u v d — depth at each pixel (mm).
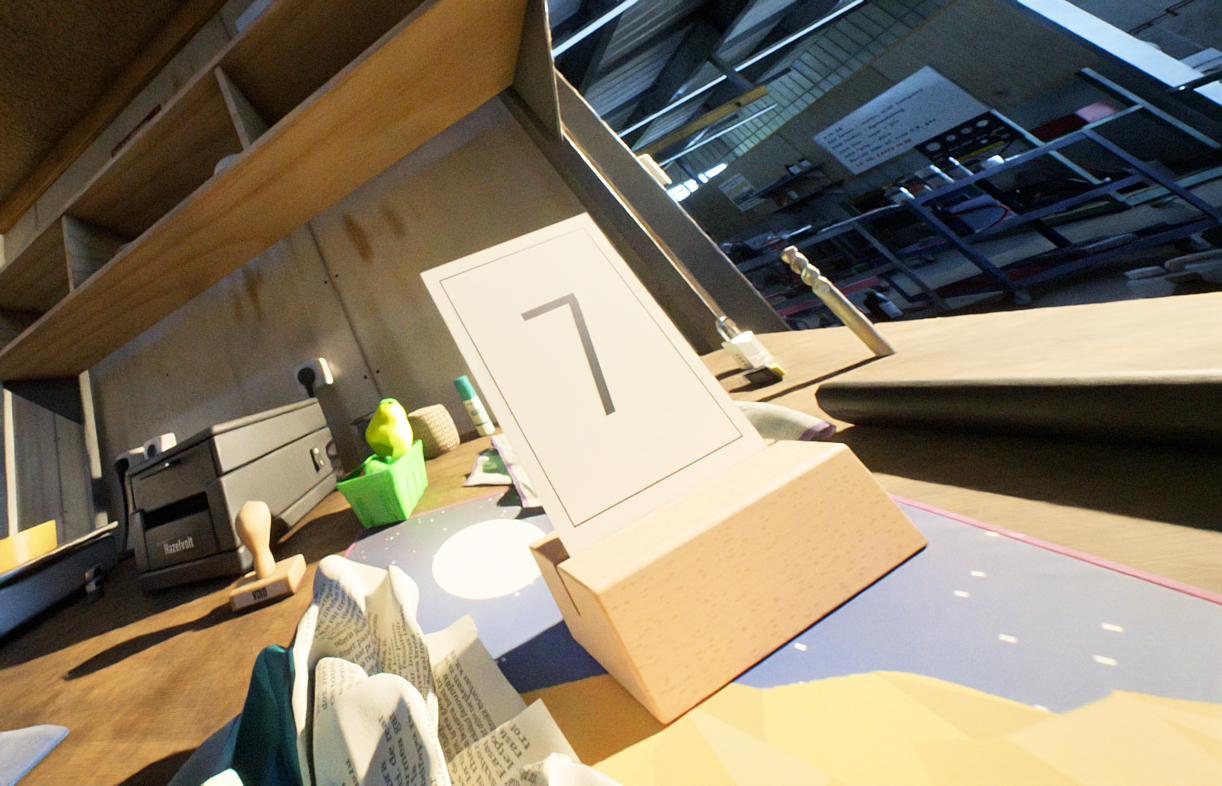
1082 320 174
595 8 4049
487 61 483
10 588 441
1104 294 1592
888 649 80
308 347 692
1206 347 128
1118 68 2620
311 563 276
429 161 639
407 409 586
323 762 84
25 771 165
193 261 655
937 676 73
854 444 154
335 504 427
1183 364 125
